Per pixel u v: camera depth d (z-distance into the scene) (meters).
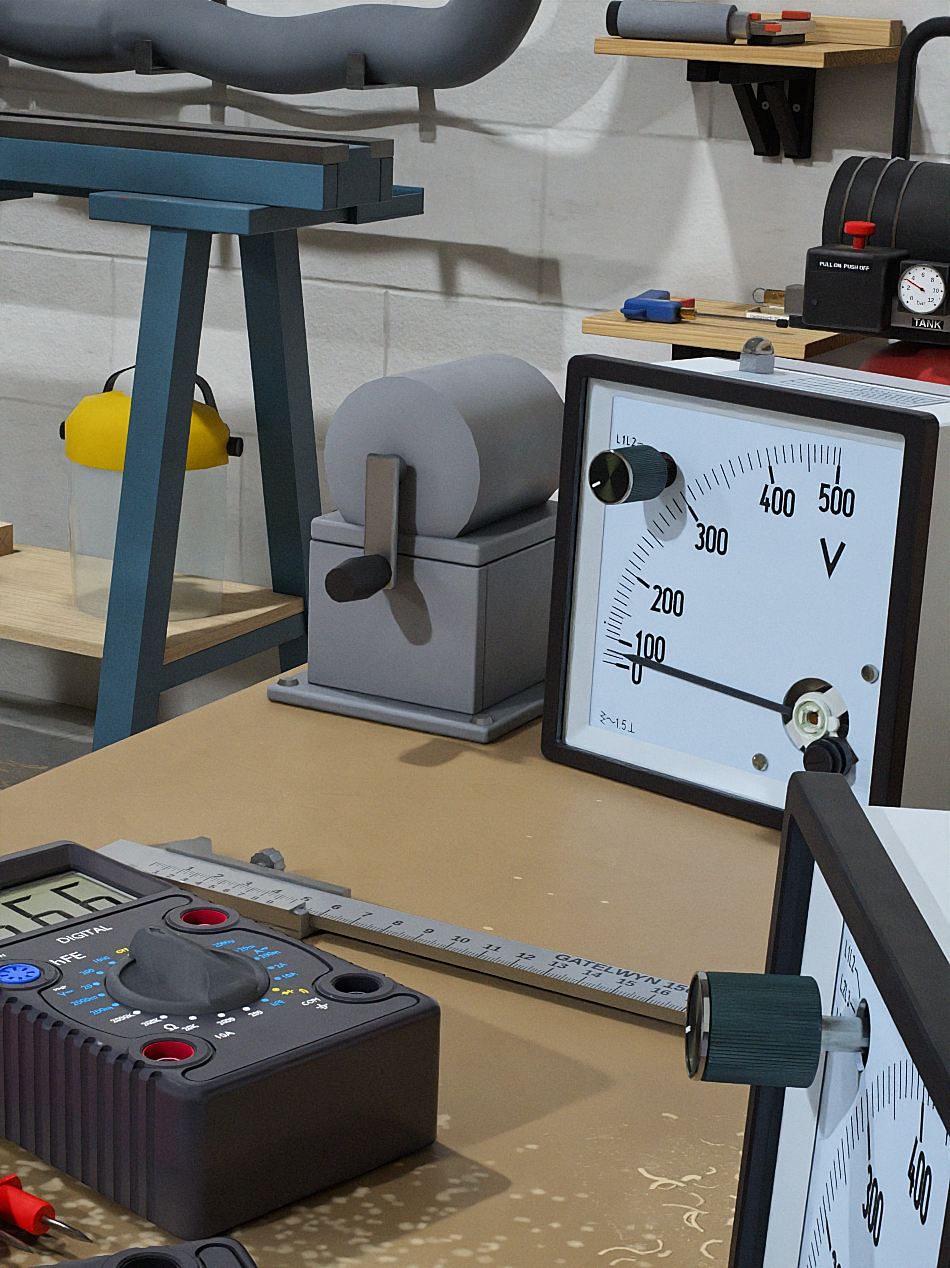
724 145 3.187
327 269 3.501
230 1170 0.549
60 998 0.582
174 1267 0.472
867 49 2.949
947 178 2.772
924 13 3.031
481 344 3.411
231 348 3.603
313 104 3.456
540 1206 0.571
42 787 0.829
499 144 3.336
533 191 3.326
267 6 3.458
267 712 0.914
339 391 3.533
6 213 3.742
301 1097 0.560
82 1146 0.568
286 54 3.275
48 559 3.412
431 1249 0.551
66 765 0.850
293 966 0.604
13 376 3.800
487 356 0.939
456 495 0.884
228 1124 0.546
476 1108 0.617
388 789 0.839
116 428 3.071
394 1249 0.550
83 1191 0.570
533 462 0.915
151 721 3.010
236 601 3.240
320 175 2.861
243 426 3.622
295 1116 0.560
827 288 2.700
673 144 3.219
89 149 3.004
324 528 0.911
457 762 0.868
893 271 2.684
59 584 3.290
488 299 3.392
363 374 3.509
